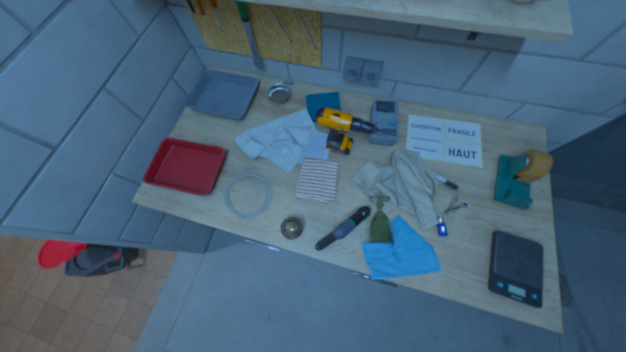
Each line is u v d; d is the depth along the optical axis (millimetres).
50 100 675
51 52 652
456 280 781
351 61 923
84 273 1576
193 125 1085
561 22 490
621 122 1032
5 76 581
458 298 761
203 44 1105
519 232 825
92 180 841
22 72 607
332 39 889
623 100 789
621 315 1445
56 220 762
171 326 1576
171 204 946
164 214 1236
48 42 642
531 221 836
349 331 1502
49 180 718
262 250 1724
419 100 1044
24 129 637
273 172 971
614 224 1641
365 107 1063
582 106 850
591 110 855
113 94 842
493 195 879
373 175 929
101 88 799
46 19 629
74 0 674
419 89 988
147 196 966
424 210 859
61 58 676
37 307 1674
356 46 887
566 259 1578
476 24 510
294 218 823
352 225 771
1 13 551
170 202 949
